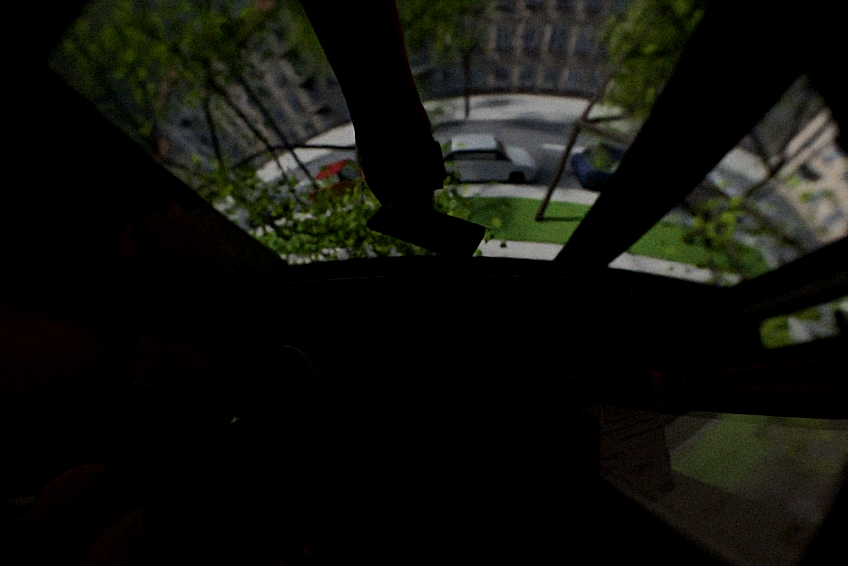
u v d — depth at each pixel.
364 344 0.223
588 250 0.585
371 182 0.143
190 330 1.583
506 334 0.188
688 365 0.291
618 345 0.148
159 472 0.368
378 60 0.055
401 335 0.216
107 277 0.347
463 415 0.170
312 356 0.131
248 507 0.168
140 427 0.205
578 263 0.677
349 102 0.077
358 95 0.073
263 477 0.184
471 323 0.202
